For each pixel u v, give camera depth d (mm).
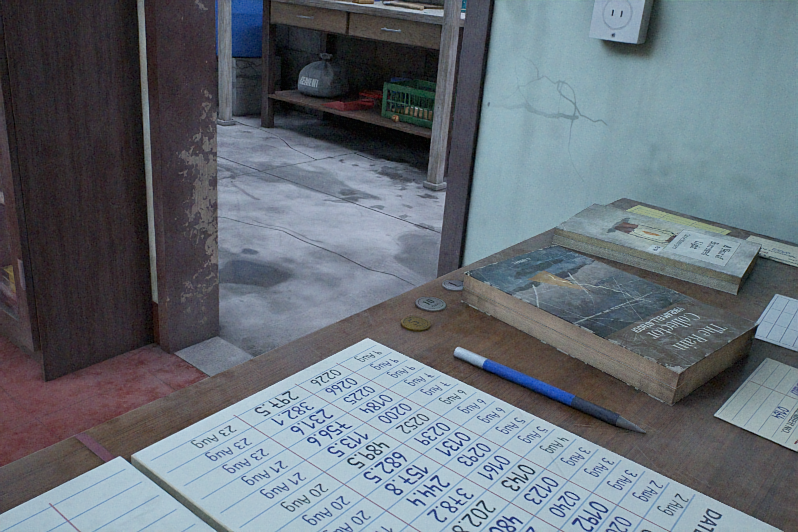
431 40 3688
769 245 874
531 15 1085
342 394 479
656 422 500
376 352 534
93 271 1830
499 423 463
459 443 440
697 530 386
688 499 408
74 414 1708
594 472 424
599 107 1053
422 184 3758
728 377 567
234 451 415
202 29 1765
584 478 419
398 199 3484
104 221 1812
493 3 1119
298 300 2375
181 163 1836
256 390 496
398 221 3186
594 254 796
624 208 972
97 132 1726
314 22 4165
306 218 3123
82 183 1736
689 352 539
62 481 397
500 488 405
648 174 1031
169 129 1779
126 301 1934
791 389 555
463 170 1220
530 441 447
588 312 590
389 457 421
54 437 1623
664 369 519
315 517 371
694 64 955
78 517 353
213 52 1809
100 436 436
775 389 553
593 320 577
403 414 463
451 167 1235
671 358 528
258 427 438
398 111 4117
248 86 4931
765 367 584
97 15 1640
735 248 797
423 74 4479
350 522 370
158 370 1915
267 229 2960
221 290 2396
